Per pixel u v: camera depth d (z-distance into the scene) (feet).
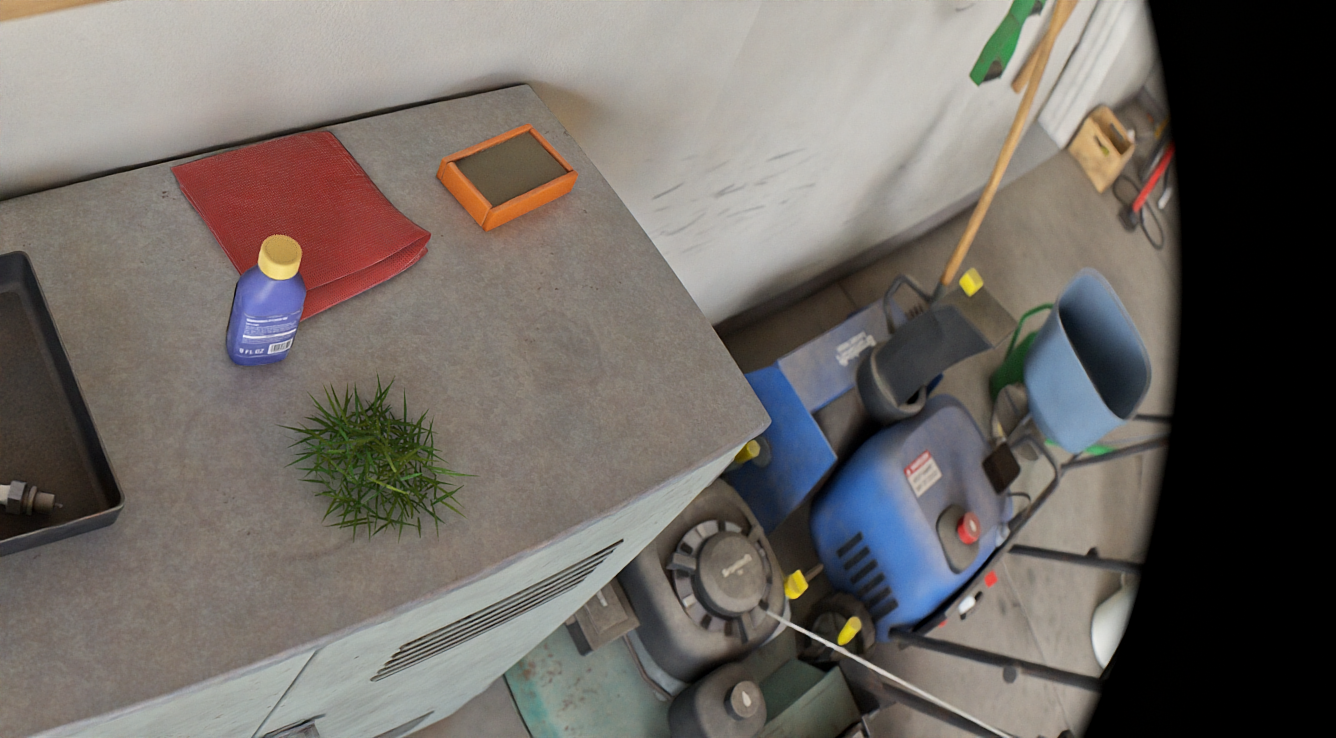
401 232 2.662
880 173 5.089
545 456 2.274
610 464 2.249
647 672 4.137
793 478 4.739
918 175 5.485
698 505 4.152
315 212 2.735
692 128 3.748
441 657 2.894
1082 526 4.686
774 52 3.522
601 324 2.510
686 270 4.865
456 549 2.140
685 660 3.743
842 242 5.727
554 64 3.120
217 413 2.380
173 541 2.183
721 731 3.416
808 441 4.587
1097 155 7.040
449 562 2.121
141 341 2.508
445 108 3.025
